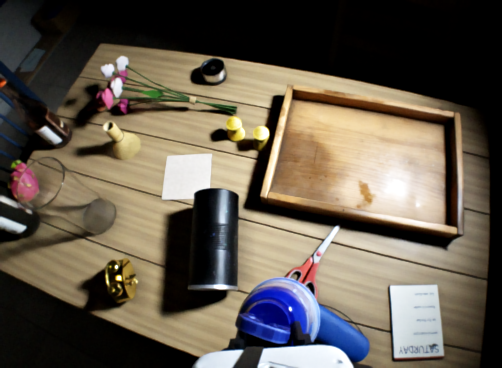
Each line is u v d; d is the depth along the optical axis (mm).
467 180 696
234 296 639
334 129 763
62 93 1916
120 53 952
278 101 823
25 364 1274
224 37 1978
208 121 815
